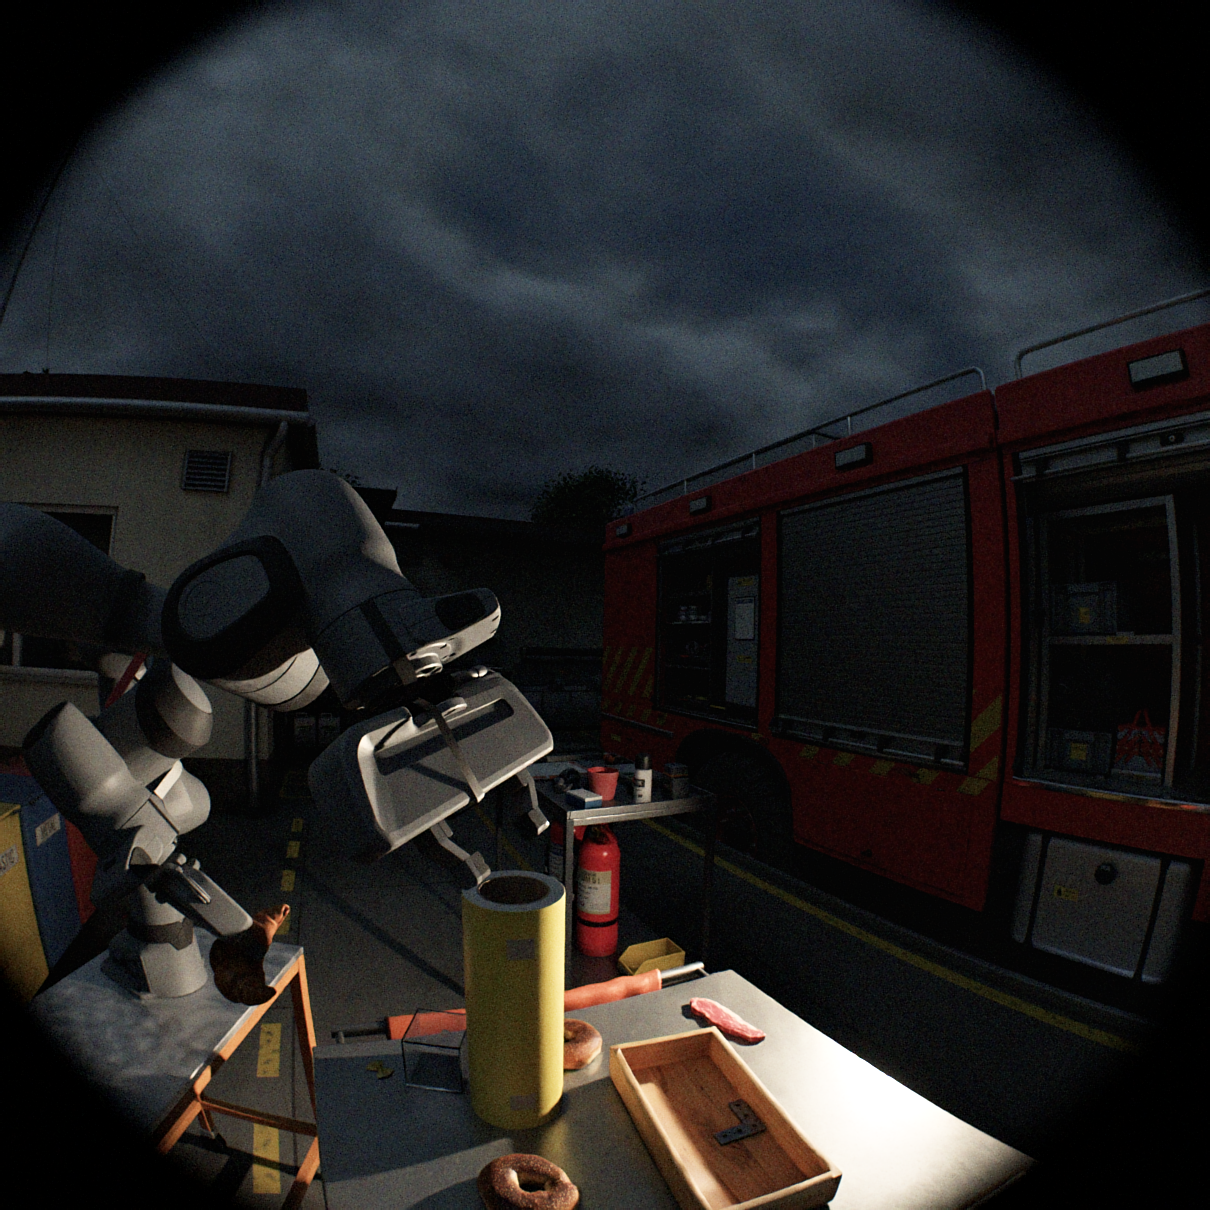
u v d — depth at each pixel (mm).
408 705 8328
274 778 4258
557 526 9285
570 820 1690
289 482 396
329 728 5716
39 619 360
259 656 365
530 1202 412
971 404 2329
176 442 3669
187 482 3677
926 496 2588
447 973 2119
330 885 2836
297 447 4439
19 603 342
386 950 2247
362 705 413
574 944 2088
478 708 428
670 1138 527
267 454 3864
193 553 3721
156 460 3605
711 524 4193
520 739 441
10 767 1799
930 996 1857
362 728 326
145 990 745
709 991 872
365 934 2363
